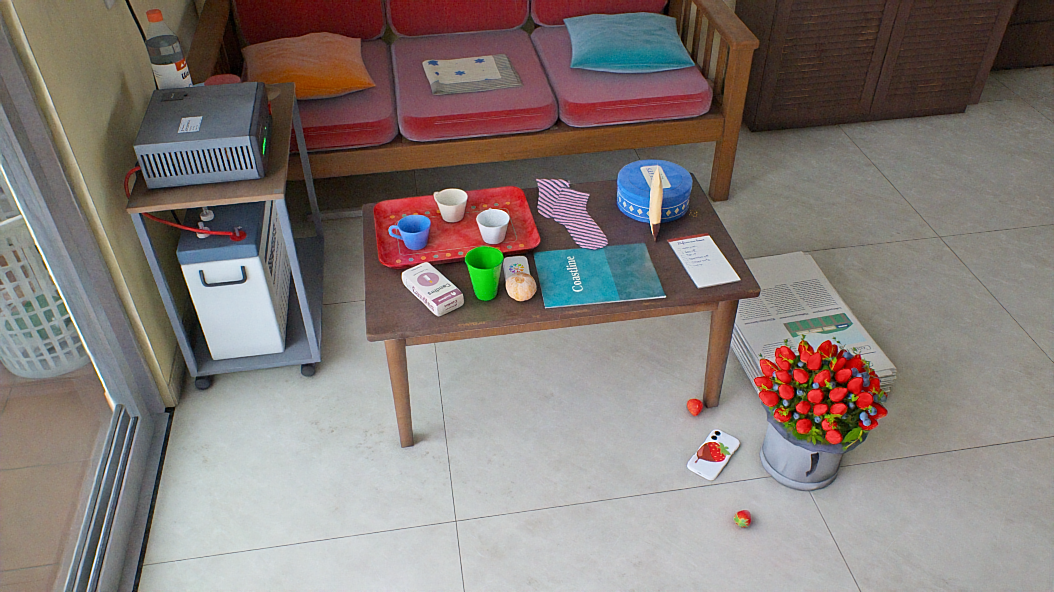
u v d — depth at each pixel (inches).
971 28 123.92
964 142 128.47
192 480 81.66
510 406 88.52
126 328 80.57
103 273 76.27
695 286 77.11
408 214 86.13
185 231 83.15
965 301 100.48
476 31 120.87
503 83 108.00
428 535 76.68
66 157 69.59
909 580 72.74
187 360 87.42
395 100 109.26
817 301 95.67
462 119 103.74
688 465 81.96
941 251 107.92
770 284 98.06
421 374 92.22
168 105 79.63
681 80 109.40
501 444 84.65
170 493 80.52
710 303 78.97
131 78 86.64
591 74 110.70
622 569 73.85
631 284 77.18
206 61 98.80
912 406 87.92
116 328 80.38
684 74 110.67
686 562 74.30
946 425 85.91
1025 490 79.74
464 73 110.48
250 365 89.35
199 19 108.48
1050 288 102.13
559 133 106.70
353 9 115.71
